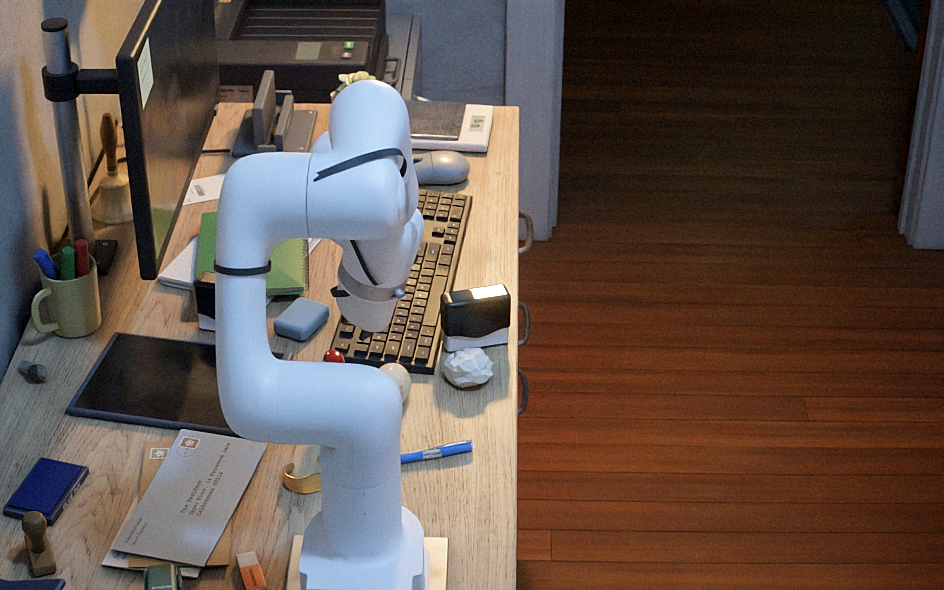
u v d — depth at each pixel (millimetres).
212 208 2366
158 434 1912
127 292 2175
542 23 3428
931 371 3288
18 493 1796
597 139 4150
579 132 4182
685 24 4778
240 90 2776
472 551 1742
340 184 1462
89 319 2074
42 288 2251
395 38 3189
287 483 1828
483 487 1833
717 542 2852
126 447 1891
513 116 2616
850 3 4936
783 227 3780
